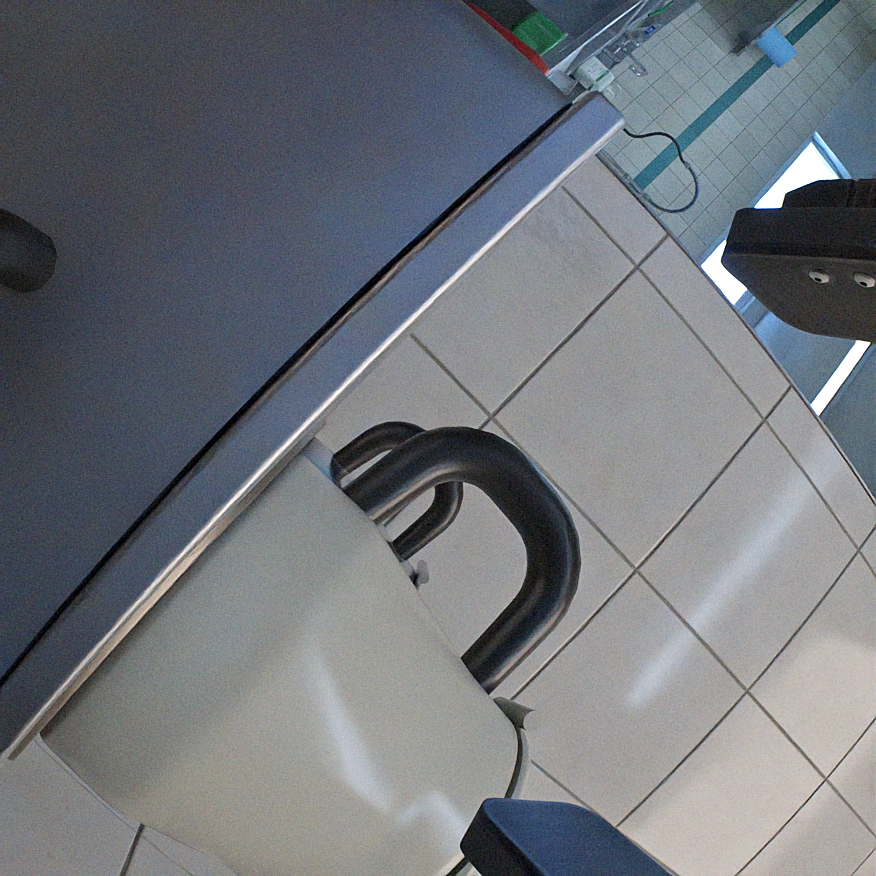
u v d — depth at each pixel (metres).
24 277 0.113
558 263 0.671
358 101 0.129
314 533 0.179
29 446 0.122
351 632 0.172
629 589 0.689
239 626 0.157
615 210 0.677
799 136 3.749
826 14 3.785
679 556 0.696
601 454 0.681
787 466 0.712
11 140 0.119
